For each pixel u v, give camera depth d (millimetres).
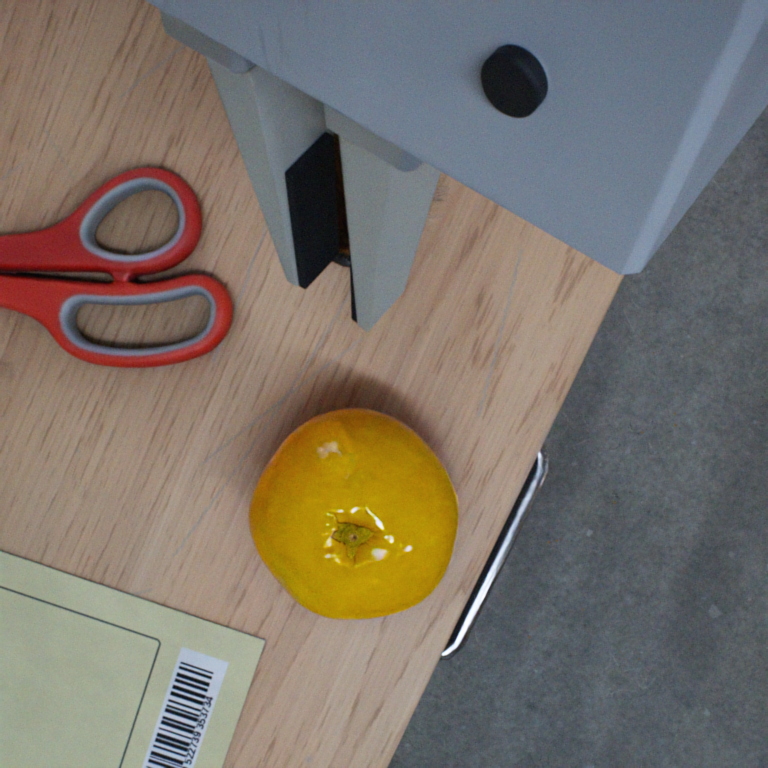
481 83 77
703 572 1103
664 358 1066
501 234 335
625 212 79
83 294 330
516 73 72
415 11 75
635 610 1112
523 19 69
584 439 1082
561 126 75
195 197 328
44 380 346
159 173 323
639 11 63
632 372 1069
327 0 81
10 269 333
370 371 343
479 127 82
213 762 367
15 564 356
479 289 338
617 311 1058
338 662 361
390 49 81
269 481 294
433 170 136
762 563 1100
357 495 279
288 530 285
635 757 1141
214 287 328
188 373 344
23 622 359
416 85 82
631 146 73
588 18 66
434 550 292
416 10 75
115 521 354
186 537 354
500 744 1141
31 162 334
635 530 1097
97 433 349
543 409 344
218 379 345
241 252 337
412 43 79
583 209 82
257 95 124
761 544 1097
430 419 345
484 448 347
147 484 351
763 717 1130
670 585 1107
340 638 359
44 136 332
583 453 1084
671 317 1058
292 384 344
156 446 349
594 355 1066
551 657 1123
